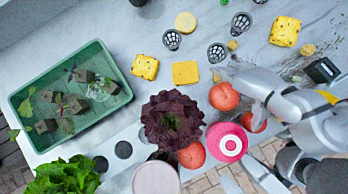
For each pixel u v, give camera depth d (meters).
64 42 0.467
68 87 0.462
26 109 0.377
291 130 0.224
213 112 0.429
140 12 0.449
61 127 0.359
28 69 0.475
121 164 0.361
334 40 0.407
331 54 0.407
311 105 0.196
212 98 0.366
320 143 0.186
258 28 0.423
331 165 0.376
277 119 0.398
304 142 0.205
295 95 0.209
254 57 0.422
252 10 0.424
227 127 0.335
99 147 0.366
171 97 0.305
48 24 0.472
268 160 1.229
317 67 0.372
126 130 0.361
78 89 0.459
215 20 0.432
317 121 0.193
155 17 0.446
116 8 0.455
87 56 0.445
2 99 0.481
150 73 0.424
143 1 0.430
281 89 0.228
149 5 0.448
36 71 0.473
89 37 0.461
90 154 0.367
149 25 0.447
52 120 0.454
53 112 0.463
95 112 0.454
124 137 0.361
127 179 0.446
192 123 0.293
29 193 0.285
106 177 0.363
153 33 0.446
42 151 0.425
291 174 0.489
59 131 0.463
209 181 1.265
